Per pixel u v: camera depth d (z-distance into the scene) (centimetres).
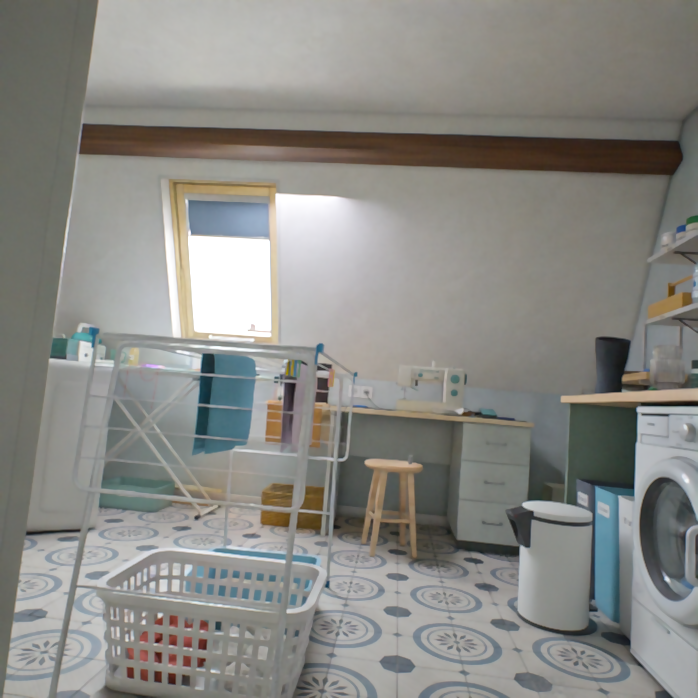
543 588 192.9
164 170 331.2
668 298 242.2
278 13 232.4
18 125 24.3
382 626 183.0
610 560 207.8
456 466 313.7
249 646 140.9
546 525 194.8
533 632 188.3
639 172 295.4
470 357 348.0
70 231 352.2
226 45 256.8
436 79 269.8
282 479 360.4
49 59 26.0
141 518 303.5
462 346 346.1
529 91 273.4
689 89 261.2
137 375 378.0
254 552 206.0
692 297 223.5
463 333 343.1
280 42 251.4
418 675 151.5
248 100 303.4
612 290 322.7
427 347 349.2
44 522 256.4
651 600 162.9
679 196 285.9
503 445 288.6
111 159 332.9
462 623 191.2
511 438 291.6
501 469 290.4
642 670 166.0
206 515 323.6
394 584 226.8
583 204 308.4
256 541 275.6
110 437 375.1
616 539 206.1
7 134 23.7
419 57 253.9
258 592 168.1
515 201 312.3
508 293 330.9
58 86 26.8
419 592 219.5
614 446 255.5
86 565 219.1
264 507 114.7
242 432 165.7
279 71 273.9
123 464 372.1
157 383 375.9
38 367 27.1
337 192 322.9
